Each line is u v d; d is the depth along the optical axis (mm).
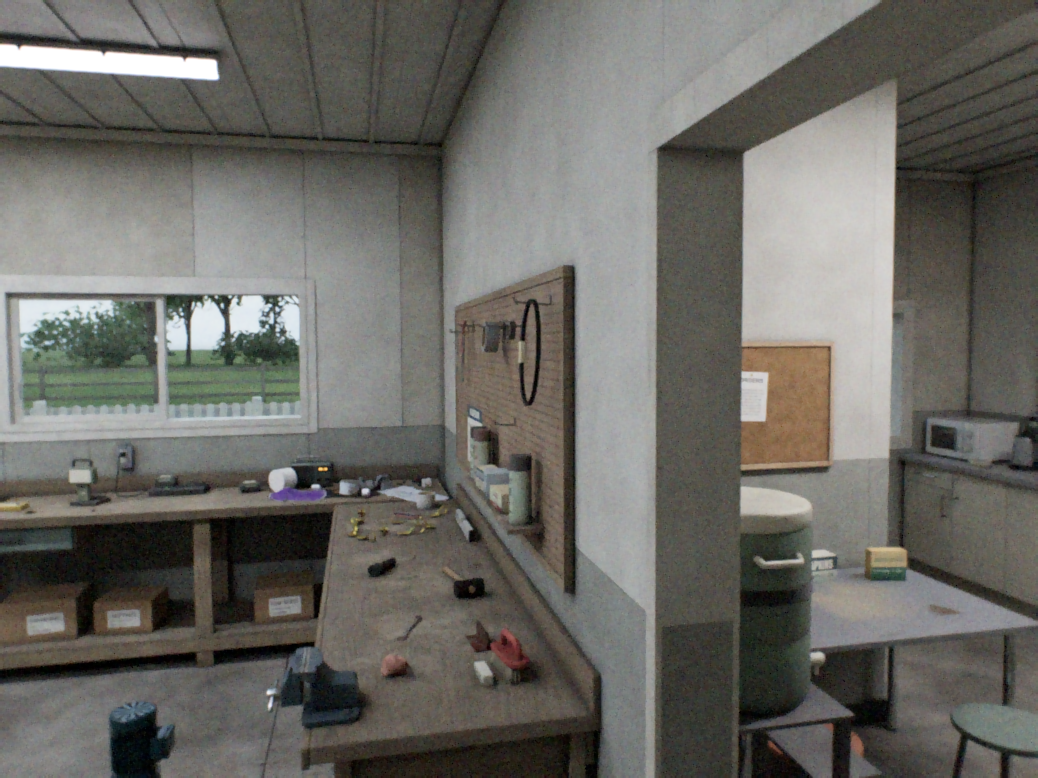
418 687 1899
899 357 5594
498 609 2453
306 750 1619
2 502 4127
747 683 1652
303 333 4637
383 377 4766
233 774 3056
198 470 4557
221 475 4567
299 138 4592
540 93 2234
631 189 1513
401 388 4794
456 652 2113
